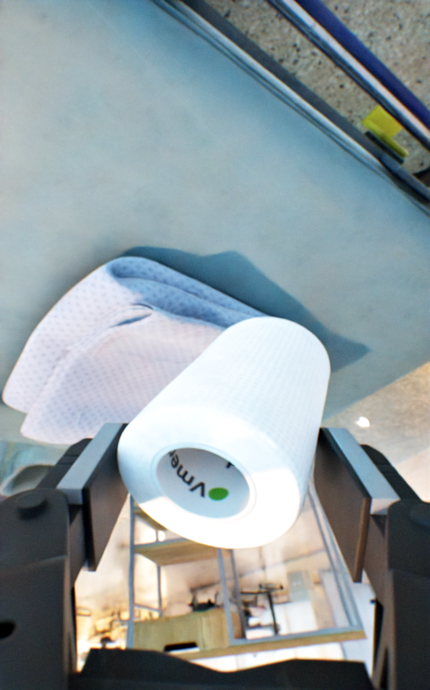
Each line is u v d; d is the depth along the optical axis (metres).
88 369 0.454
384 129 0.546
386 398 1.962
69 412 0.482
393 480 0.088
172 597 7.043
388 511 0.069
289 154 0.317
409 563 0.057
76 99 0.271
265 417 0.084
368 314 0.480
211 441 0.084
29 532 0.064
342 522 0.088
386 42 0.788
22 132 0.284
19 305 0.415
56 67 0.256
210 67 0.275
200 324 0.365
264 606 8.109
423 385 1.895
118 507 0.101
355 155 0.354
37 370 0.441
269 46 0.775
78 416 0.492
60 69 0.257
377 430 2.253
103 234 0.357
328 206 0.356
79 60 0.254
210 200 0.341
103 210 0.338
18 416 0.588
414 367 0.585
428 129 0.437
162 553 2.179
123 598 6.549
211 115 0.288
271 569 5.694
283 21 0.746
